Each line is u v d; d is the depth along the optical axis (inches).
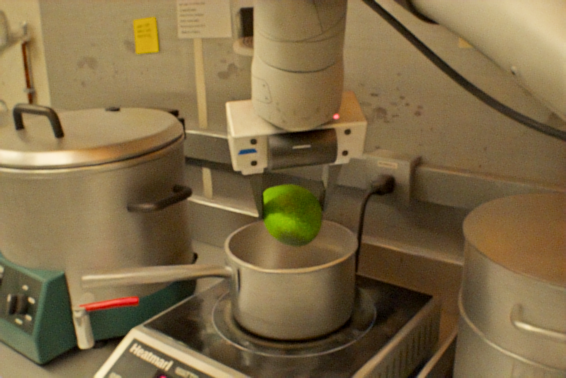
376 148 42.49
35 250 35.81
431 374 28.54
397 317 33.71
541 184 35.67
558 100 8.92
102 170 34.58
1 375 35.37
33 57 64.03
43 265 36.04
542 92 9.28
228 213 51.50
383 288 37.01
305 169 45.22
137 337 32.96
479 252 22.66
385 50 39.91
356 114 20.35
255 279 30.90
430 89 38.86
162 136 37.63
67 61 60.44
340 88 18.88
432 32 37.64
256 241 36.49
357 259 39.78
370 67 40.93
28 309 35.42
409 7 11.65
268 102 18.61
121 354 32.36
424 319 34.26
